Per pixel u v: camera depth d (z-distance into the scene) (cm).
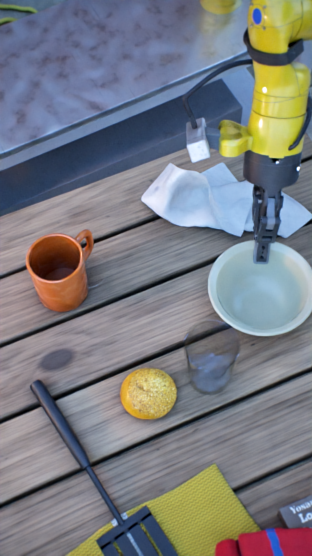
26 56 163.0
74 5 169.6
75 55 162.8
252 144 103.4
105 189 126.1
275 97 99.0
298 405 107.6
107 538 99.6
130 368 112.9
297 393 108.5
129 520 100.5
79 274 109.0
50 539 100.3
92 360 111.8
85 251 116.9
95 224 122.9
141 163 186.1
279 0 92.6
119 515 100.5
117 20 167.1
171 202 120.6
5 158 153.3
